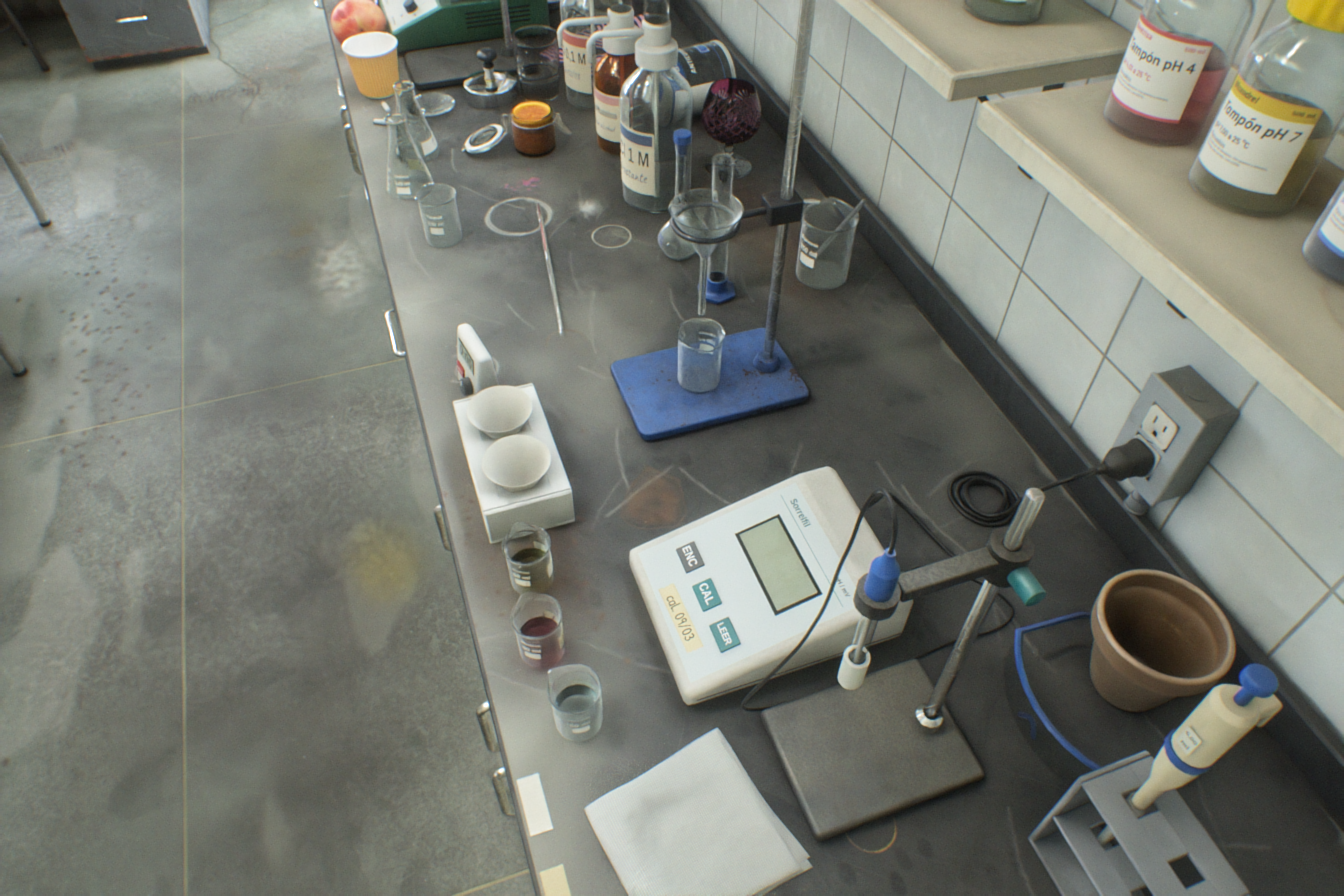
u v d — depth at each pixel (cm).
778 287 102.6
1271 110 56.5
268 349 247.5
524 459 97.3
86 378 239.1
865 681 83.8
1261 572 81.4
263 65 356.4
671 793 77.3
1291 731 80.0
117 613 192.4
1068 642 88.6
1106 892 67.7
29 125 323.9
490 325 118.1
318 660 186.0
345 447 224.5
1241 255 58.4
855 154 132.1
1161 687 75.8
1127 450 84.7
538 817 76.6
